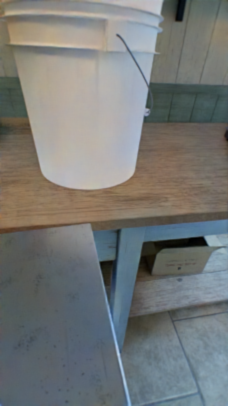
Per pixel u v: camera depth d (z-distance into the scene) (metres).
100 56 0.330
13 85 0.815
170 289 0.961
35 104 0.399
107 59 0.335
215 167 0.624
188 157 0.676
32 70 0.359
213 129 0.957
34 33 0.319
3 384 0.183
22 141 0.718
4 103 0.852
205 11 0.783
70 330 0.221
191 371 0.914
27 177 0.521
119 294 0.627
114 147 0.441
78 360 0.200
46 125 0.412
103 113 0.387
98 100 0.370
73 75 0.342
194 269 1.019
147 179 0.544
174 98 0.955
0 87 0.812
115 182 0.504
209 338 1.021
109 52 0.330
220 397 0.845
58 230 0.342
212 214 0.449
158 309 0.882
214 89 0.956
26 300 0.245
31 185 0.492
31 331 0.219
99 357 0.203
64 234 0.336
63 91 0.359
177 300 0.919
